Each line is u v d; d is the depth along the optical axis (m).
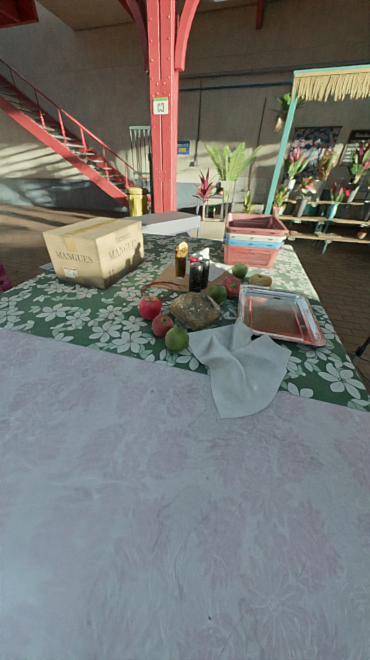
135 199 3.761
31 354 0.627
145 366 0.594
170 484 0.374
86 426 0.455
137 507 0.348
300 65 4.455
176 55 2.699
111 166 6.614
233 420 0.470
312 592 0.280
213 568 0.296
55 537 0.319
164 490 0.367
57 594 0.276
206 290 0.954
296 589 0.282
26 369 0.581
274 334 0.708
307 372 0.581
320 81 2.721
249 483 0.376
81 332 0.710
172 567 0.296
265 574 0.292
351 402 0.508
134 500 0.355
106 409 0.487
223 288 0.835
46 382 0.547
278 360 0.615
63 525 0.329
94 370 0.580
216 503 0.353
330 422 0.469
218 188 4.933
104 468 0.392
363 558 0.305
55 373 0.571
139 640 0.250
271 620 0.262
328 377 0.568
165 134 3.100
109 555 0.304
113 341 0.675
